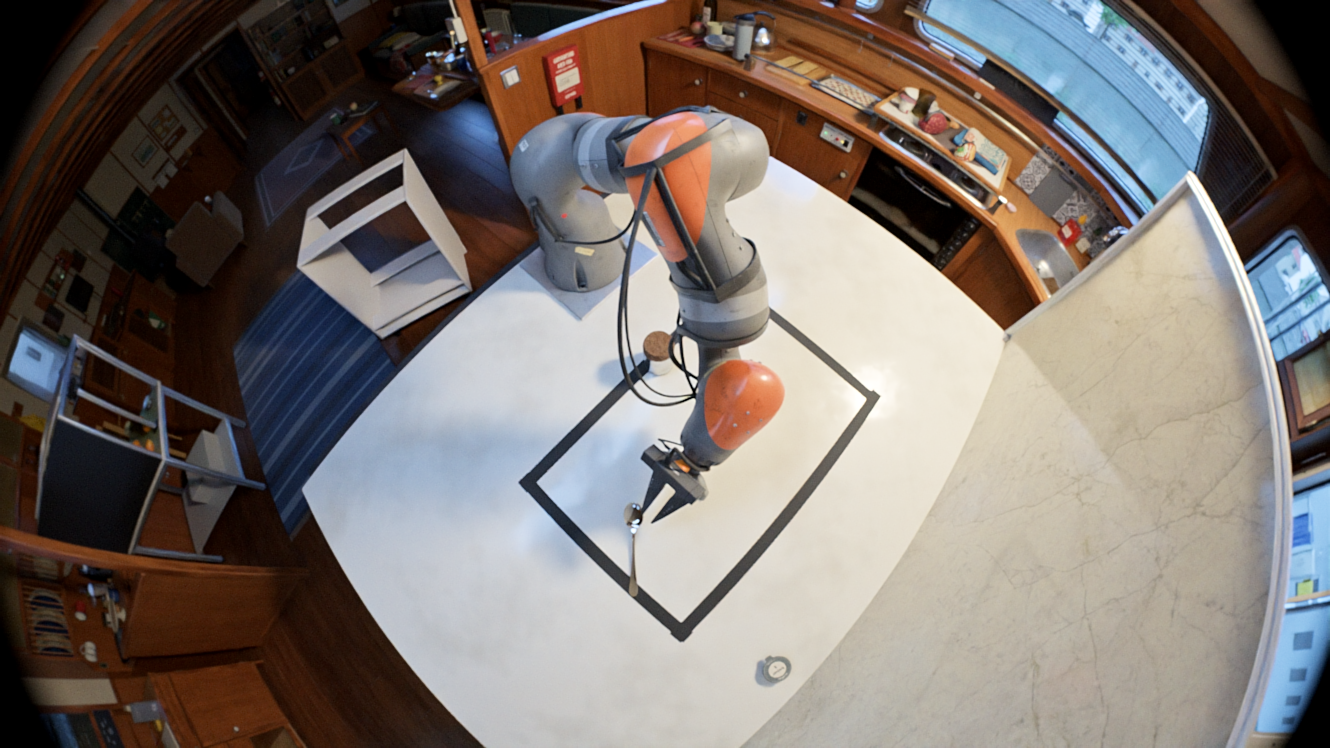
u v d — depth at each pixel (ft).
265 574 3.732
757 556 2.667
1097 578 0.871
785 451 2.927
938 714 1.142
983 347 3.268
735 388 2.002
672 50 4.829
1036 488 1.651
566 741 2.158
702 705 2.287
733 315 1.722
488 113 8.824
